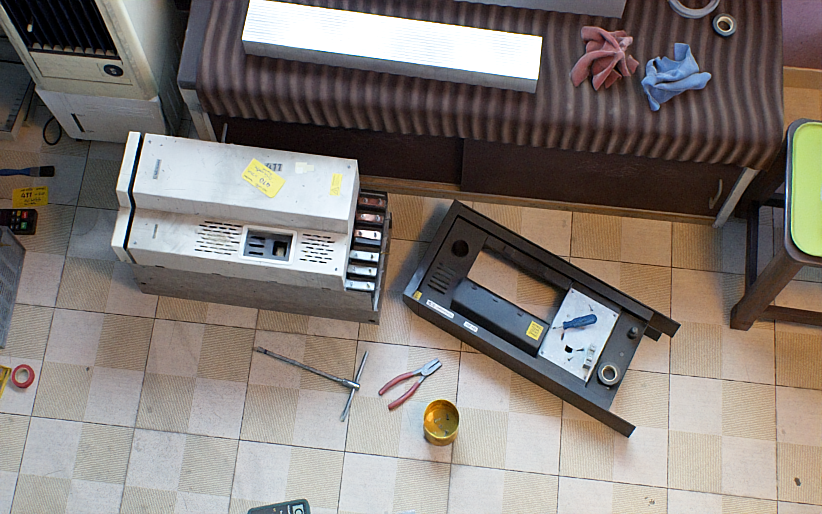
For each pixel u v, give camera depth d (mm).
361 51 2815
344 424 3135
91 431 3138
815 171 2808
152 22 3013
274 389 3172
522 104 2833
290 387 3174
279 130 3140
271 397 3165
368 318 3192
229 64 2887
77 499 3073
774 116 2813
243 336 3228
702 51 2878
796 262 2741
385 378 3179
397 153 3185
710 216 3271
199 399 3165
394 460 3099
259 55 2893
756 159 2868
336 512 3052
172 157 2969
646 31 2903
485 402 3151
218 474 3092
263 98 2879
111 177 3407
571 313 3150
